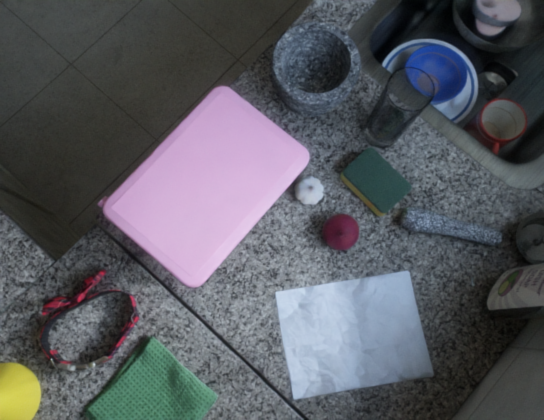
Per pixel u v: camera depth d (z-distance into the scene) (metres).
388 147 0.871
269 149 0.760
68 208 1.711
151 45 1.843
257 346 0.796
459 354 0.801
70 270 0.815
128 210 0.736
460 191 0.857
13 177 1.599
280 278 0.820
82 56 1.828
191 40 1.851
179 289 0.813
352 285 0.813
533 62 1.091
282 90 0.788
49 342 0.792
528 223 0.836
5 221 0.830
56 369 0.758
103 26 1.855
